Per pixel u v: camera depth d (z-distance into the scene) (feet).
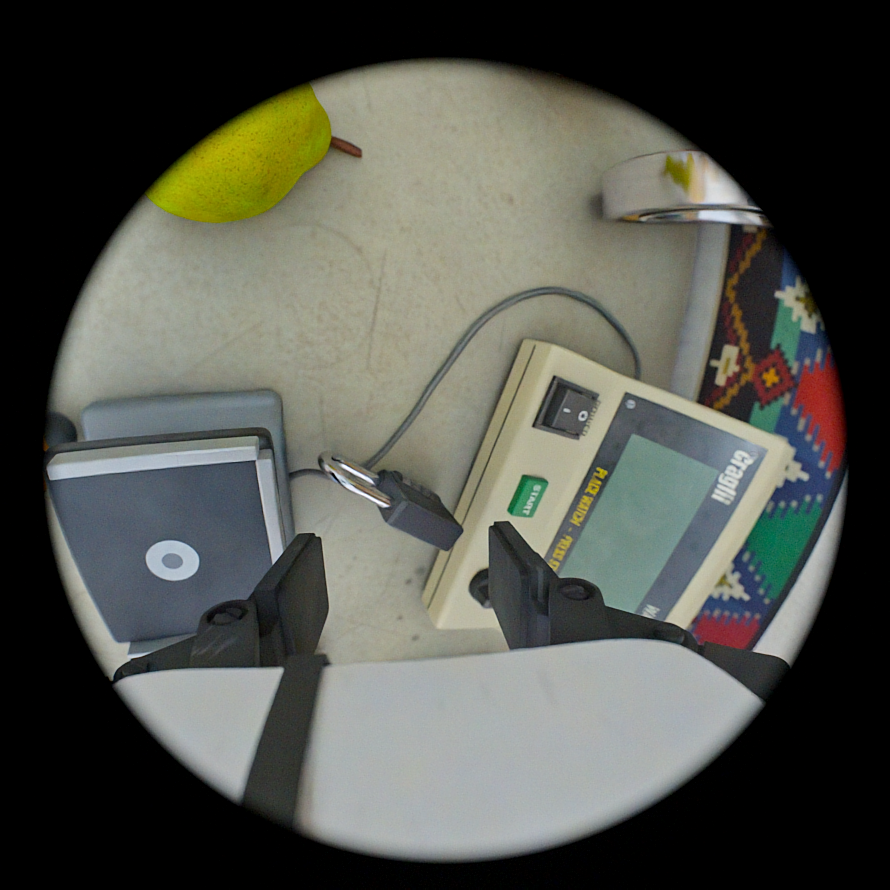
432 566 0.853
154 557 0.366
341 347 0.564
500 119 0.503
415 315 0.591
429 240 0.549
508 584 0.326
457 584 0.733
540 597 0.285
